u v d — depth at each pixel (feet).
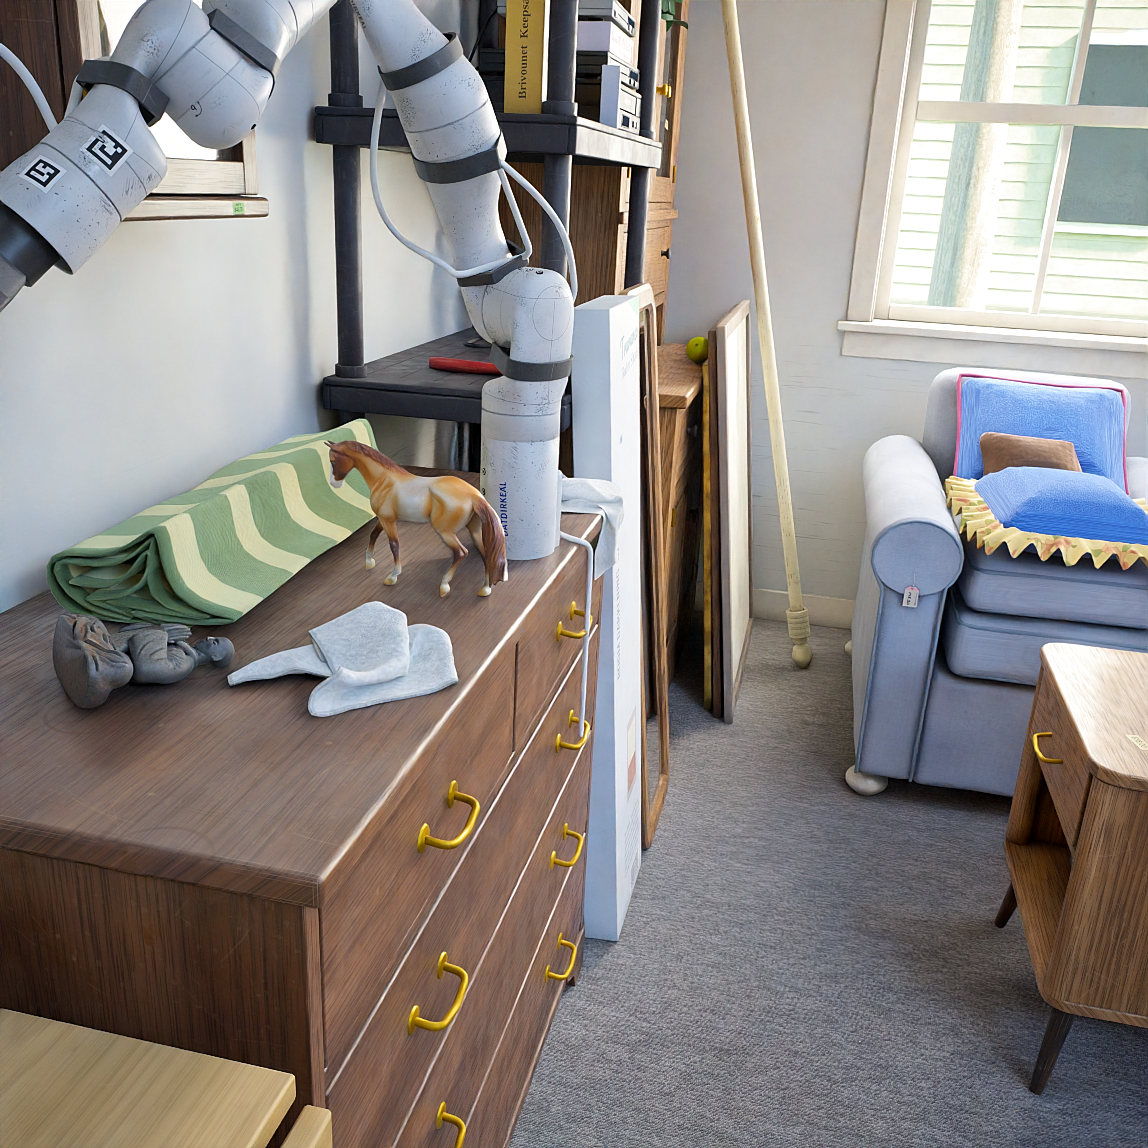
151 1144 2.073
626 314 5.688
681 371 8.769
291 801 2.530
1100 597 7.255
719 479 8.538
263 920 2.373
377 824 2.539
